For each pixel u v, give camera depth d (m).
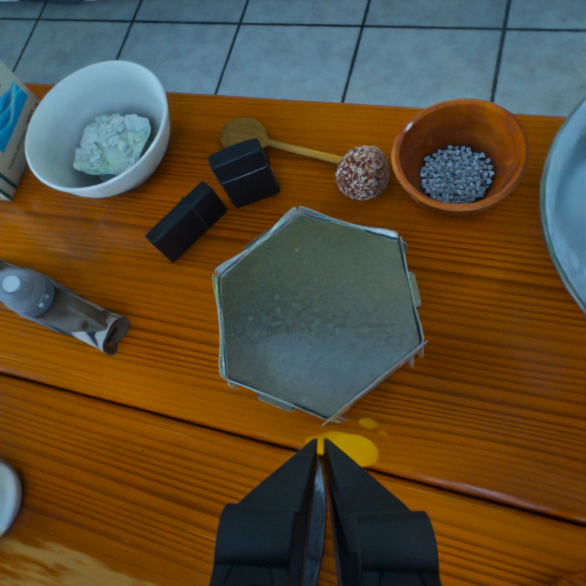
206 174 0.460
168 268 0.437
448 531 0.329
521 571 0.314
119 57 1.887
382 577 0.139
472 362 0.360
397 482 0.346
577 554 0.311
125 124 0.455
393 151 0.375
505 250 0.380
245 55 1.760
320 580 0.336
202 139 0.474
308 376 0.319
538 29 1.545
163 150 0.435
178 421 0.395
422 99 1.553
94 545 0.375
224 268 0.354
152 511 0.374
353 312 0.326
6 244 0.483
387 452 0.352
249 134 0.459
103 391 0.413
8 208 0.497
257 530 0.145
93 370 0.421
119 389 0.411
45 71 1.947
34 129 0.451
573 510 0.319
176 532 0.365
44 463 0.404
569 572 0.309
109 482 0.388
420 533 0.143
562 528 0.317
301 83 1.670
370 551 0.141
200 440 0.383
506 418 0.343
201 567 0.354
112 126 0.449
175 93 0.500
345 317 0.326
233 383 0.338
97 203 0.476
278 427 0.374
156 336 0.419
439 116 0.384
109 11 1.979
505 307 0.367
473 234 0.389
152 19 1.914
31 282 0.397
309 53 1.703
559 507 0.321
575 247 0.339
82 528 0.381
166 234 0.405
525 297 0.366
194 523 0.365
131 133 0.447
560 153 0.305
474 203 0.349
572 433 0.332
